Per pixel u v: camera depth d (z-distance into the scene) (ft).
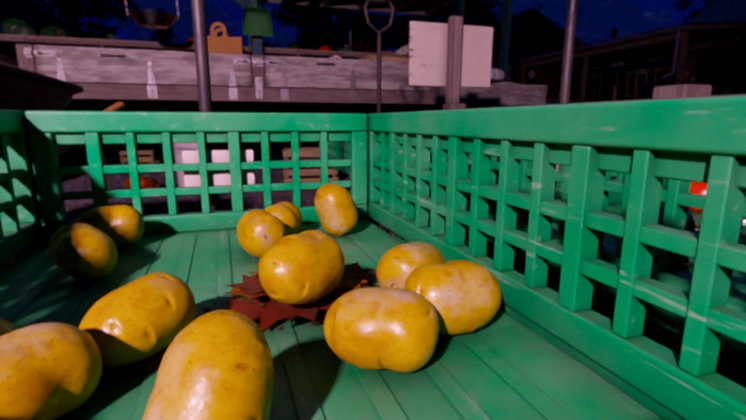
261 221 1.907
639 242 0.988
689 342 0.886
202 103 2.533
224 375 0.695
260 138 2.526
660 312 1.526
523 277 1.442
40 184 2.197
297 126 2.548
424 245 1.512
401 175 2.388
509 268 1.508
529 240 1.337
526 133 1.306
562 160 1.219
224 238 2.319
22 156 2.124
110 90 9.801
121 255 2.038
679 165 0.907
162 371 0.727
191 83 10.256
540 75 45.316
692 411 0.880
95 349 0.934
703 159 0.861
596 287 1.811
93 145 2.240
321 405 0.966
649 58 38.715
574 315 1.171
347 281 1.523
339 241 2.285
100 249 1.637
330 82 11.196
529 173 2.180
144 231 2.392
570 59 3.203
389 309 1.027
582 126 1.102
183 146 10.846
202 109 2.541
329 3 18.906
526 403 0.975
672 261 1.488
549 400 0.978
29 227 2.125
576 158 1.130
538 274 1.340
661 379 0.940
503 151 1.432
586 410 0.952
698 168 0.871
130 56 9.790
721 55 33.035
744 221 2.641
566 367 1.118
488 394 1.007
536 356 1.170
